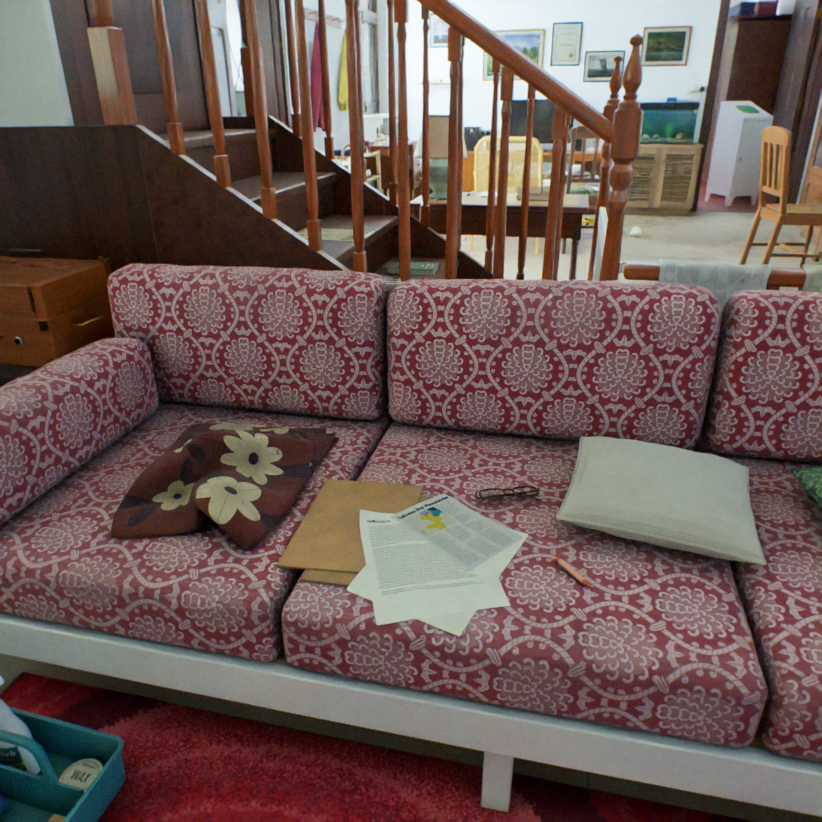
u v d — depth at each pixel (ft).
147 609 3.743
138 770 4.175
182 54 8.495
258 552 3.944
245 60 8.966
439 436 5.330
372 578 3.672
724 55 27.173
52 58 6.420
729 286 5.790
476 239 19.551
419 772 4.145
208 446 4.436
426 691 3.516
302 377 5.401
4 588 3.973
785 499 4.389
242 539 3.917
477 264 9.465
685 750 3.233
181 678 3.904
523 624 3.375
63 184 6.967
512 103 22.888
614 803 3.943
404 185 6.160
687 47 21.682
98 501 4.452
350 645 3.489
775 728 3.103
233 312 5.338
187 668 3.853
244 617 3.598
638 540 3.892
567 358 4.820
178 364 5.632
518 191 9.668
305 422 5.593
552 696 3.302
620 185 5.693
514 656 3.268
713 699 3.090
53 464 4.531
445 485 4.610
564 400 4.952
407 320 5.051
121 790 4.054
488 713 3.443
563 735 3.377
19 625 4.064
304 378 5.402
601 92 22.852
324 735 4.396
